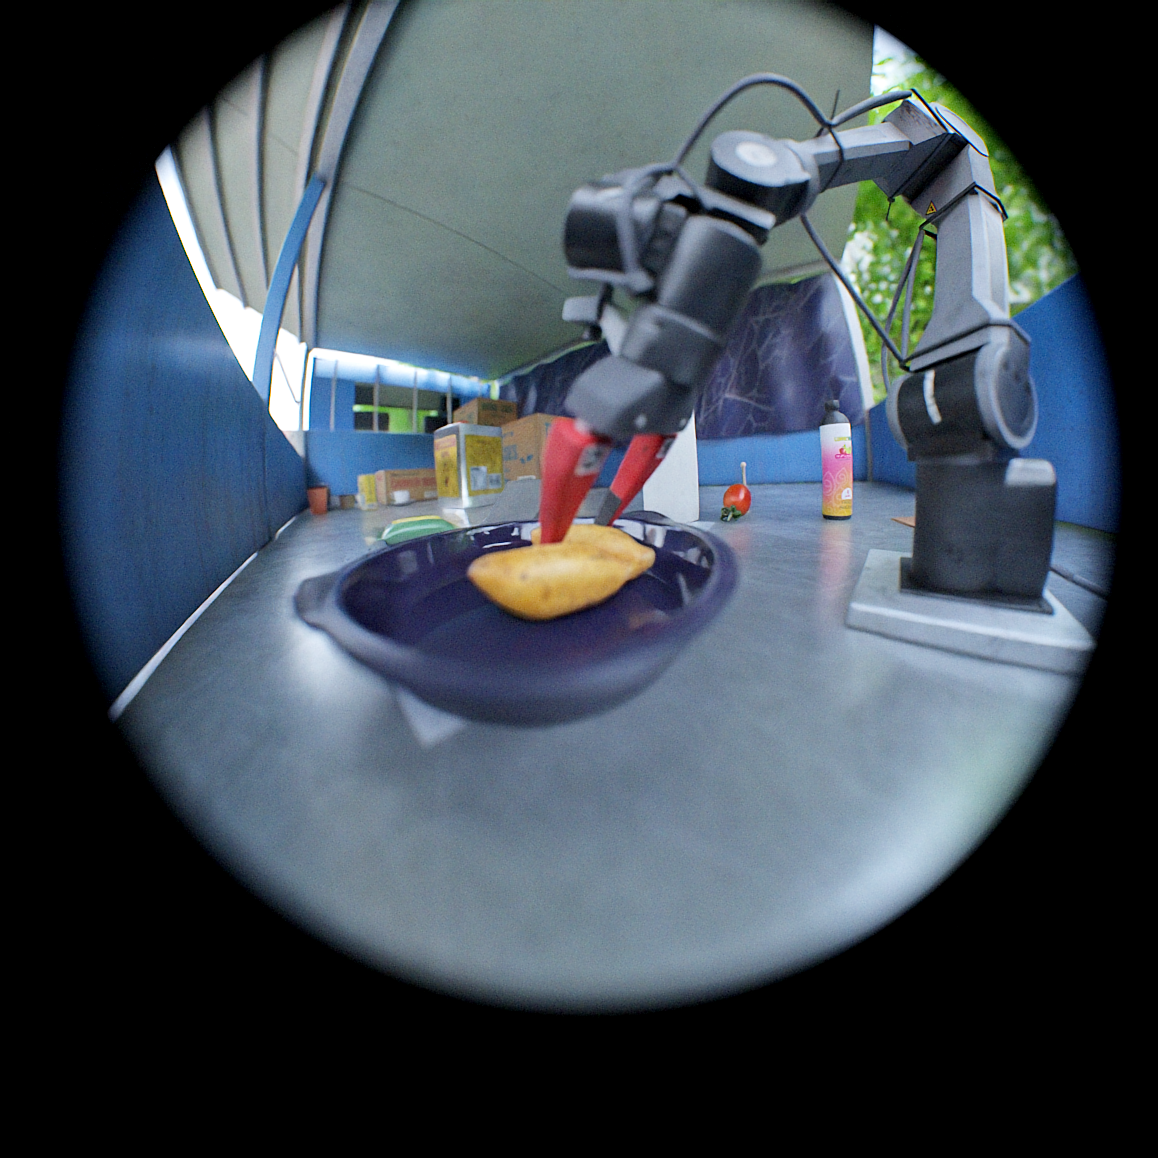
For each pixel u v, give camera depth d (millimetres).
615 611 185
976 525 74
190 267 71
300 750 52
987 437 68
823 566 210
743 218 101
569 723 92
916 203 100
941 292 95
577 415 141
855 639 105
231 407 210
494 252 896
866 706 64
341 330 1149
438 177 510
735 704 90
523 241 858
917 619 84
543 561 160
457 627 164
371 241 669
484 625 169
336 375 1356
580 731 87
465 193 593
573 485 153
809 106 62
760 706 85
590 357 1696
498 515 440
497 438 1109
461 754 72
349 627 77
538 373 2014
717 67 234
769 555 267
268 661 92
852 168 89
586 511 738
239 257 537
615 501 238
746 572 233
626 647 75
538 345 1820
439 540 254
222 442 189
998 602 57
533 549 170
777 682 96
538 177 580
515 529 316
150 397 64
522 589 150
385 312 1122
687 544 212
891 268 1450
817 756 54
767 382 1065
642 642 77
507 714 83
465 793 56
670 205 102
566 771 68
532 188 620
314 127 226
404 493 1236
